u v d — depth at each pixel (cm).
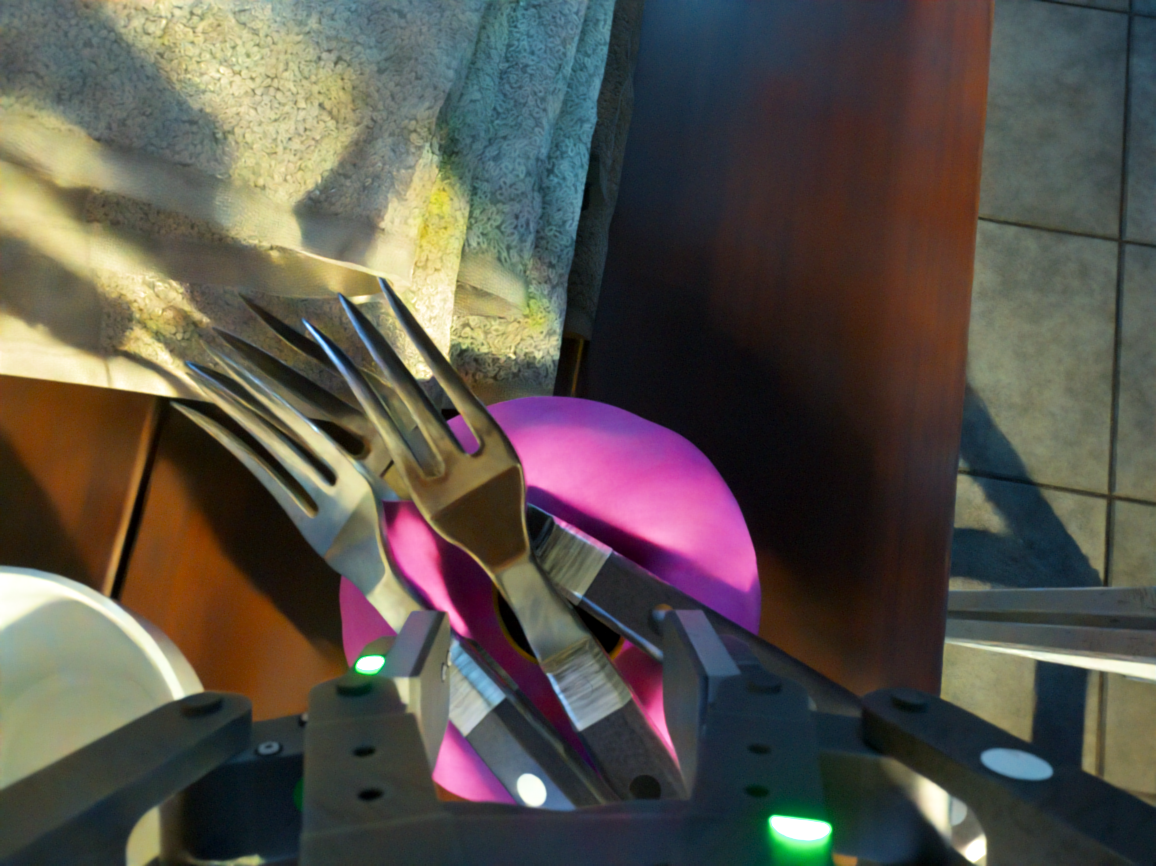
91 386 23.8
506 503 18.4
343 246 18.4
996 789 9.0
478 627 19.4
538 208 20.0
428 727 13.2
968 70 26.1
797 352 24.2
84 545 22.9
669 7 26.4
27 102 19.0
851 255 24.8
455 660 17.5
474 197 19.9
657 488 19.7
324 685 11.7
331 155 18.8
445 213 19.4
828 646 22.6
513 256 19.7
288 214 19.0
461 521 18.6
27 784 8.9
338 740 8.8
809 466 23.6
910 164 25.4
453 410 23.8
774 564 23.0
